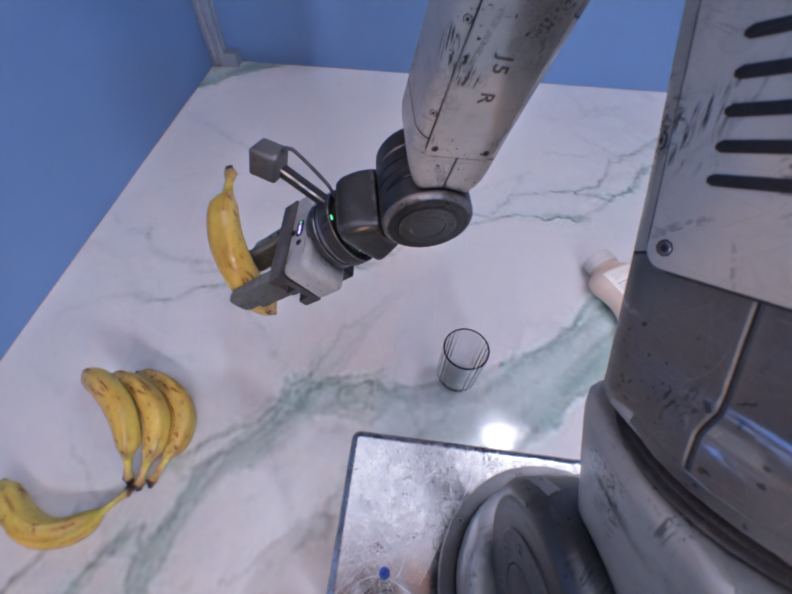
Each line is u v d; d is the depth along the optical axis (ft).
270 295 1.288
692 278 0.312
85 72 2.439
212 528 1.696
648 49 3.372
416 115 0.755
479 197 2.848
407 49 3.615
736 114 0.266
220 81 3.687
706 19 0.273
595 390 0.475
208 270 2.464
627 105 3.519
